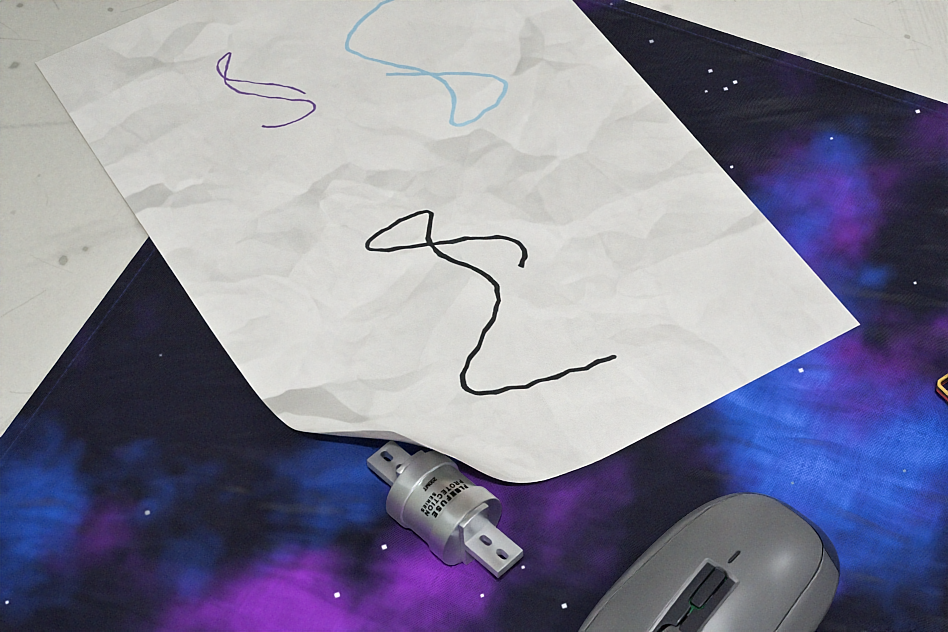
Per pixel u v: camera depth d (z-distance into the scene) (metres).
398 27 0.958
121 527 0.813
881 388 0.838
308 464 0.827
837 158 0.906
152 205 0.904
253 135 0.924
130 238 0.896
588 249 0.882
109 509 0.818
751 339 0.853
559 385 0.843
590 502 0.812
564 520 0.808
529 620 0.784
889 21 0.952
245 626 0.787
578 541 0.803
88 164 0.920
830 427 0.828
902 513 0.805
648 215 0.891
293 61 0.949
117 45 0.960
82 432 0.839
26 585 0.800
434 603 0.790
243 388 0.848
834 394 0.837
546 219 0.892
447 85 0.937
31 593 0.798
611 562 0.797
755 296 0.865
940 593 0.785
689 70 0.938
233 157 0.918
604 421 0.833
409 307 0.868
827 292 0.865
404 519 0.793
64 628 0.789
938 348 0.848
